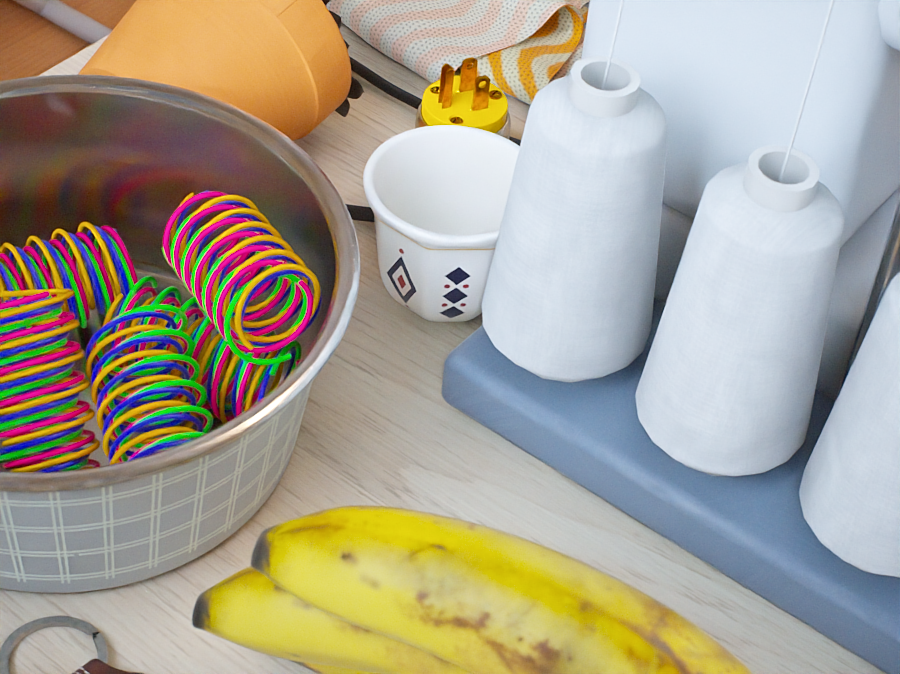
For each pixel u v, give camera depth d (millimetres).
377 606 477
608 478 615
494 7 811
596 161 564
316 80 709
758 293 546
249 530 614
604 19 618
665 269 662
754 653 591
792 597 587
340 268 596
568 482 640
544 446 628
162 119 660
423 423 655
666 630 461
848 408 551
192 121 656
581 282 593
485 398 635
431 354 680
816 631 599
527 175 583
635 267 597
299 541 492
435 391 667
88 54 799
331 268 607
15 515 543
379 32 799
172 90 656
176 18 689
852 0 549
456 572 470
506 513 627
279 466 610
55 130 665
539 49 804
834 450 560
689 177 631
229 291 593
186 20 688
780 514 596
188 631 581
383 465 639
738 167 560
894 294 526
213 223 614
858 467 551
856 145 590
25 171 672
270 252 595
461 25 798
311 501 625
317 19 703
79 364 658
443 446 648
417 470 639
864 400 541
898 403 529
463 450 647
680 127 621
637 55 616
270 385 660
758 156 545
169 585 594
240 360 648
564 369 617
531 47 803
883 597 573
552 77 804
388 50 799
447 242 639
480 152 685
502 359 638
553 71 789
